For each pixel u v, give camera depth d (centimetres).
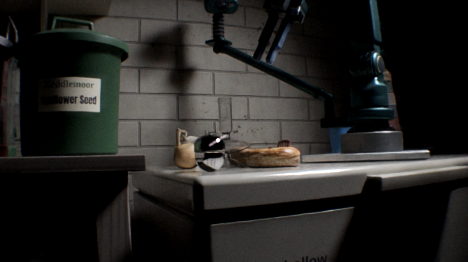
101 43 56.6
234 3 101.3
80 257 98.6
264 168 65.8
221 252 50.9
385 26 147.9
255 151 68.8
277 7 75.4
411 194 68.0
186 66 113.7
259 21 124.4
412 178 60.8
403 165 65.1
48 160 45.2
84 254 99.1
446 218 70.1
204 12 116.9
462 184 75.1
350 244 59.6
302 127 128.6
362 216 60.8
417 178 61.3
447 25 167.0
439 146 133.4
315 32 133.1
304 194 56.0
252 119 121.4
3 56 53.6
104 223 50.3
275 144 124.2
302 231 56.0
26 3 88.0
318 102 131.8
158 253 70.5
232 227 51.7
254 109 121.9
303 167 64.2
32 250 93.4
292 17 77.2
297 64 129.2
